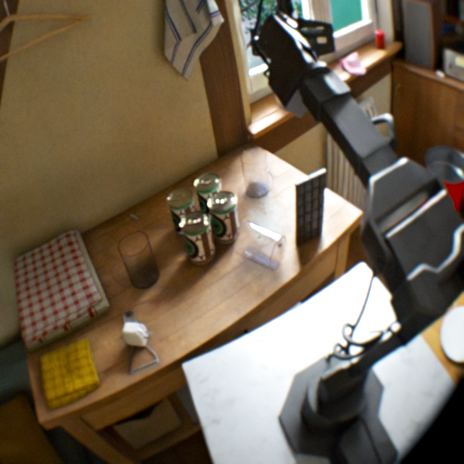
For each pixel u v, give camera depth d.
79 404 0.601
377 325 0.532
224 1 1.066
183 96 1.114
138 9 0.968
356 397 0.377
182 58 1.068
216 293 0.769
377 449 0.286
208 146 1.212
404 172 0.237
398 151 1.743
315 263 0.760
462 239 0.175
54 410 0.594
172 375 0.709
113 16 0.945
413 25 1.365
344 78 1.351
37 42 0.837
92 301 0.798
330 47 0.468
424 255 0.187
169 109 1.108
